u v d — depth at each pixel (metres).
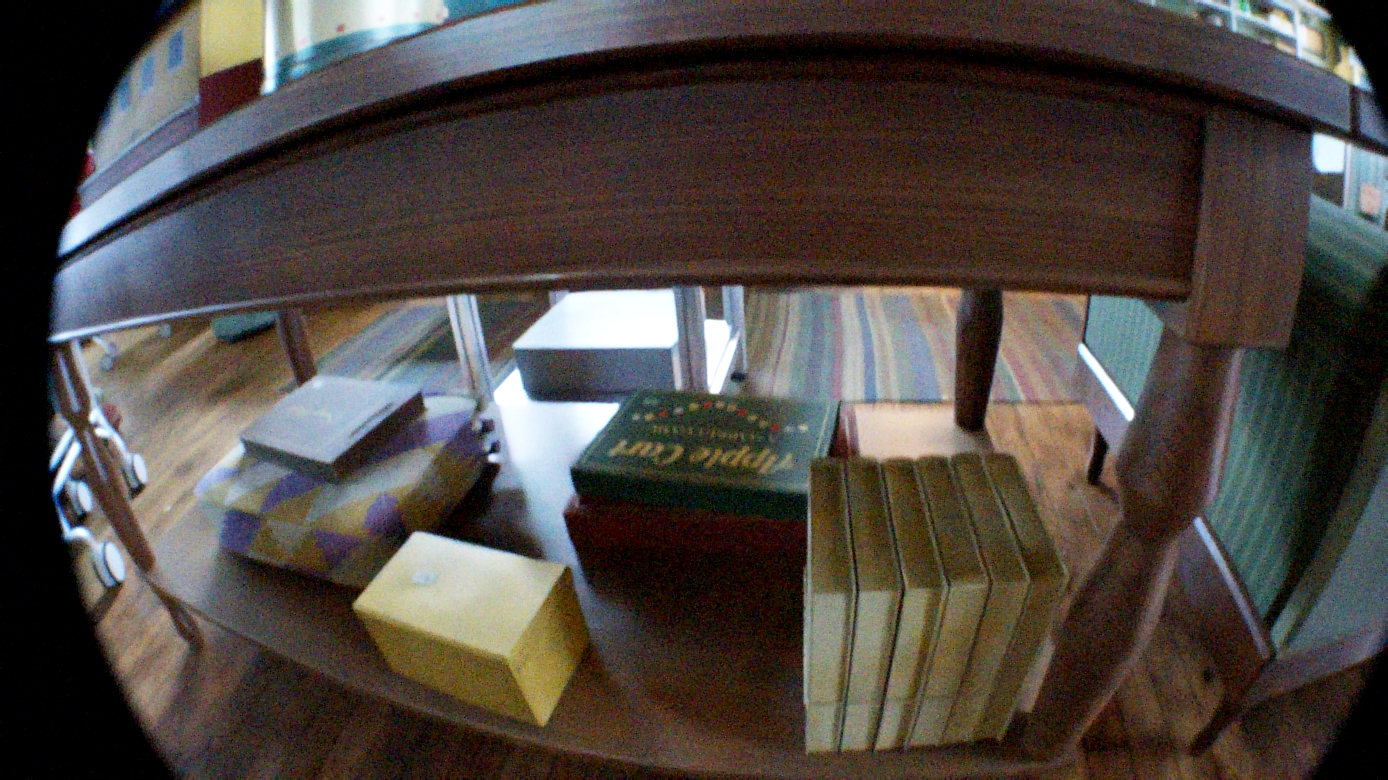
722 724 0.530
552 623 0.546
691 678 0.583
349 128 0.257
